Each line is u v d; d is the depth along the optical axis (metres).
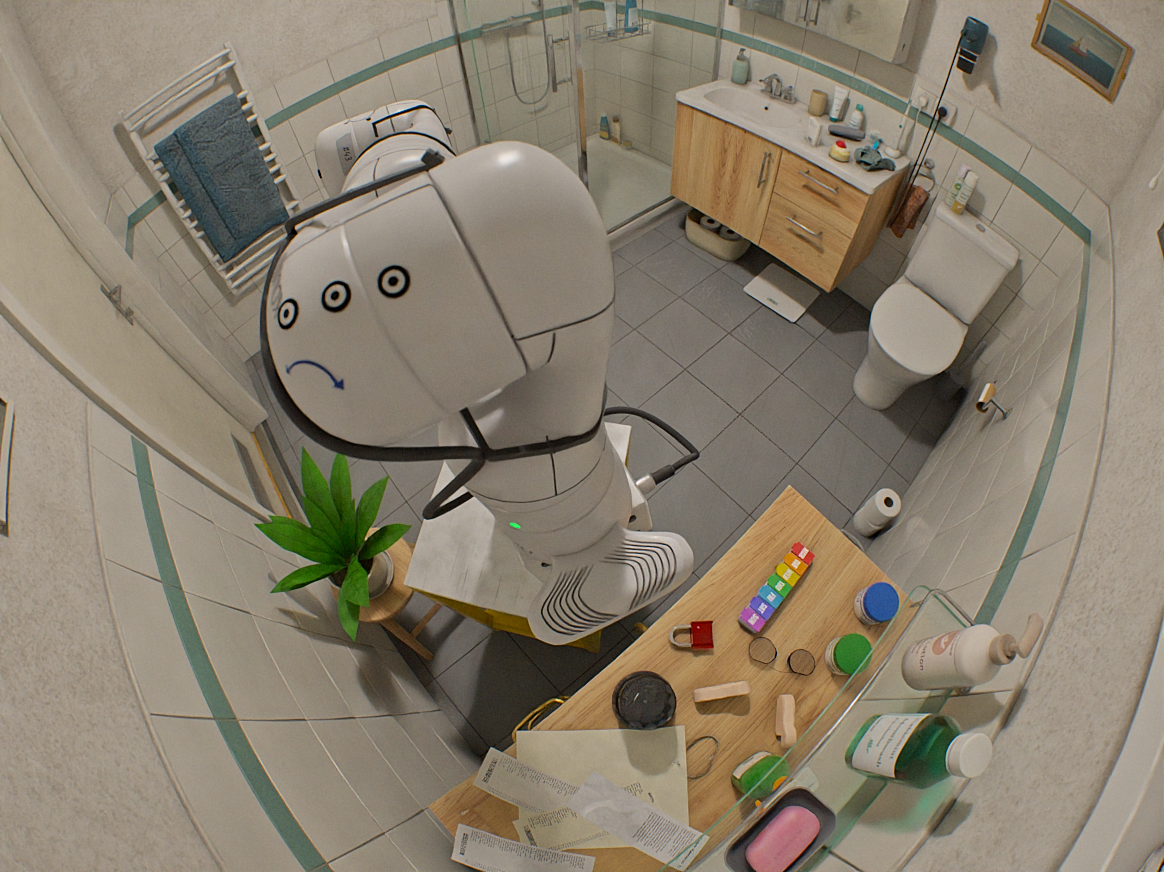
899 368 1.515
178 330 1.408
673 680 0.747
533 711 0.823
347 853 0.483
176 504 0.773
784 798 0.407
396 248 0.106
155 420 1.061
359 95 1.694
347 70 1.563
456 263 0.108
